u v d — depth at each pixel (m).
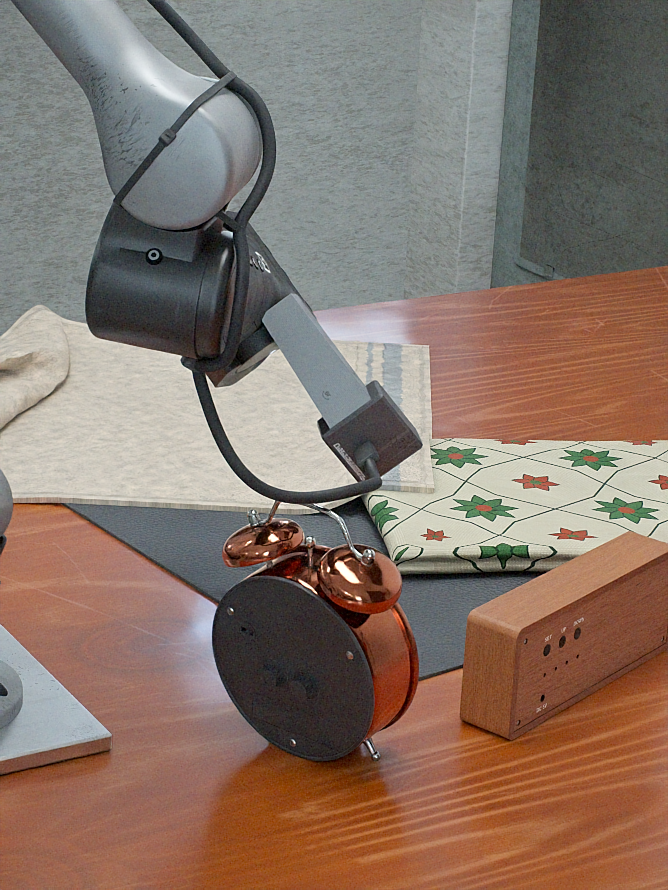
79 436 1.712
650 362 1.962
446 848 1.190
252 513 1.253
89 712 1.289
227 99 1.145
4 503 1.280
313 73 3.990
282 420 1.761
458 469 1.639
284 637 1.246
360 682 1.223
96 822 1.196
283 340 1.277
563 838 1.205
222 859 1.168
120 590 1.469
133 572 1.496
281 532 1.243
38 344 1.854
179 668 1.369
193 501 1.599
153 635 1.410
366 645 1.218
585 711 1.343
